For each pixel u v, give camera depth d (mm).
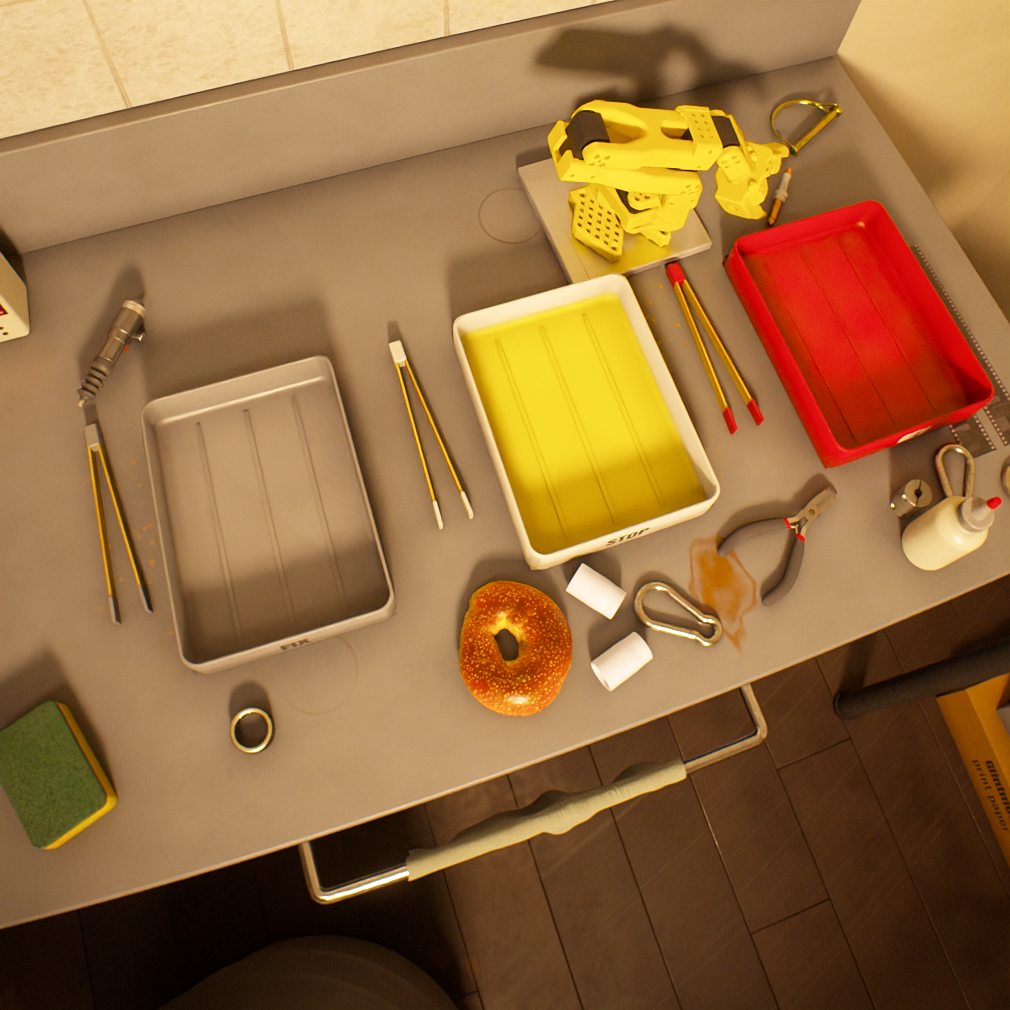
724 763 1529
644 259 987
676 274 976
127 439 876
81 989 1309
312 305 959
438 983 1344
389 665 781
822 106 1124
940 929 1393
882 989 1347
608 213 1003
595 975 1356
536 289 979
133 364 917
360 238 1003
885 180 1070
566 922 1396
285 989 912
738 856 1452
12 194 898
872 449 870
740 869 1442
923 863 1447
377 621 788
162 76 863
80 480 853
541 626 778
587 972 1358
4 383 900
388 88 953
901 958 1371
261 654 759
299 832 710
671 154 845
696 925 1397
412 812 1475
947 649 1634
